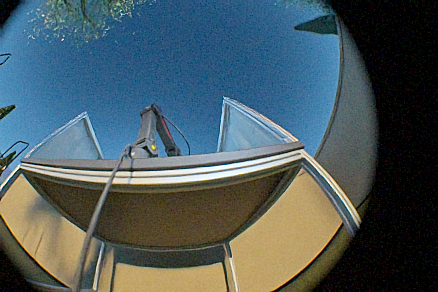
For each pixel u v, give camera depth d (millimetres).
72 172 208
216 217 353
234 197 284
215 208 310
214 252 743
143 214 317
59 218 896
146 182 190
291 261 349
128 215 327
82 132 743
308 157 180
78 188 258
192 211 309
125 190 200
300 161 196
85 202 301
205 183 201
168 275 582
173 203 279
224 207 313
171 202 276
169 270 627
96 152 911
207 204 291
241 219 409
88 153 800
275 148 218
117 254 723
